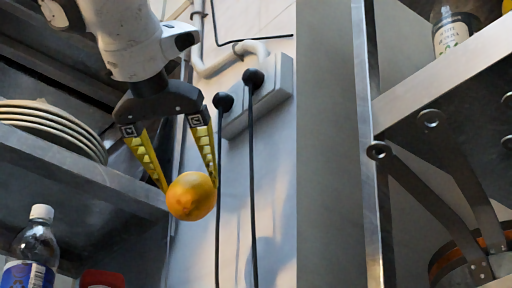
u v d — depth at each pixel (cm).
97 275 142.6
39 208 111.1
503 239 94.0
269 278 118.8
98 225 160.2
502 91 113.2
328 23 149.8
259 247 124.2
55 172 139.2
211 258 134.6
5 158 135.9
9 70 174.0
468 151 126.0
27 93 180.6
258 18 155.3
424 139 123.6
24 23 166.5
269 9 152.9
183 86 106.3
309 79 137.5
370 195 112.1
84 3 96.3
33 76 176.5
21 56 170.6
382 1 168.0
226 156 144.2
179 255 144.1
